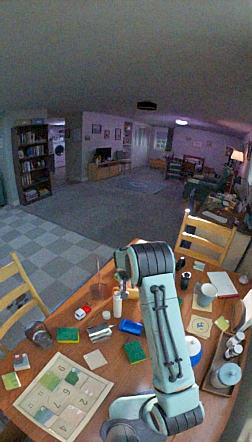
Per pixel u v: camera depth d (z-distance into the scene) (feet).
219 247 3.854
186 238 4.237
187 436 0.864
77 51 2.276
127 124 19.892
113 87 5.927
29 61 2.168
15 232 8.006
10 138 8.279
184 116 12.344
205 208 5.802
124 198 12.811
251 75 2.344
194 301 2.477
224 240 5.175
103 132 15.904
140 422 0.736
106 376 1.502
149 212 10.970
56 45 1.747
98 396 1.254
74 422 0.944
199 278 2.927
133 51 2.488
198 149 22.411
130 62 3.213
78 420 0.974
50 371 1.402
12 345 3.396
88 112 12.911
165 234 8.839
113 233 8.555
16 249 6.857
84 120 13.051
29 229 8.345
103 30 1.434
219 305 2.426
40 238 7.733
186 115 11.684
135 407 0.859
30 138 9.011
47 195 12.401
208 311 2.317
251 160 8.335
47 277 5.750
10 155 8.922
